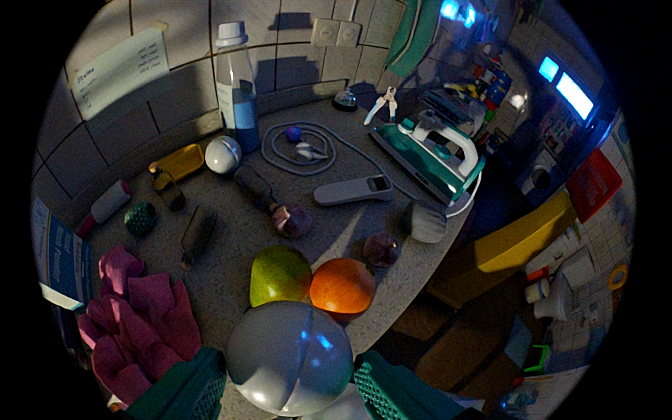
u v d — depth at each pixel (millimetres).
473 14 602
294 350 64
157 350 127
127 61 134
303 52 405
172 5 121
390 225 337
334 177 378
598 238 550
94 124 144
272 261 194
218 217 286
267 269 188
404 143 402
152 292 158
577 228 743
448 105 872
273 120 459
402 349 907
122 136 221
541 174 1939
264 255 201
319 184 362
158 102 250
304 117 487
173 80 244
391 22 460
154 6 95
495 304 1122
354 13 372
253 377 54
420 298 1116
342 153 424
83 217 187
